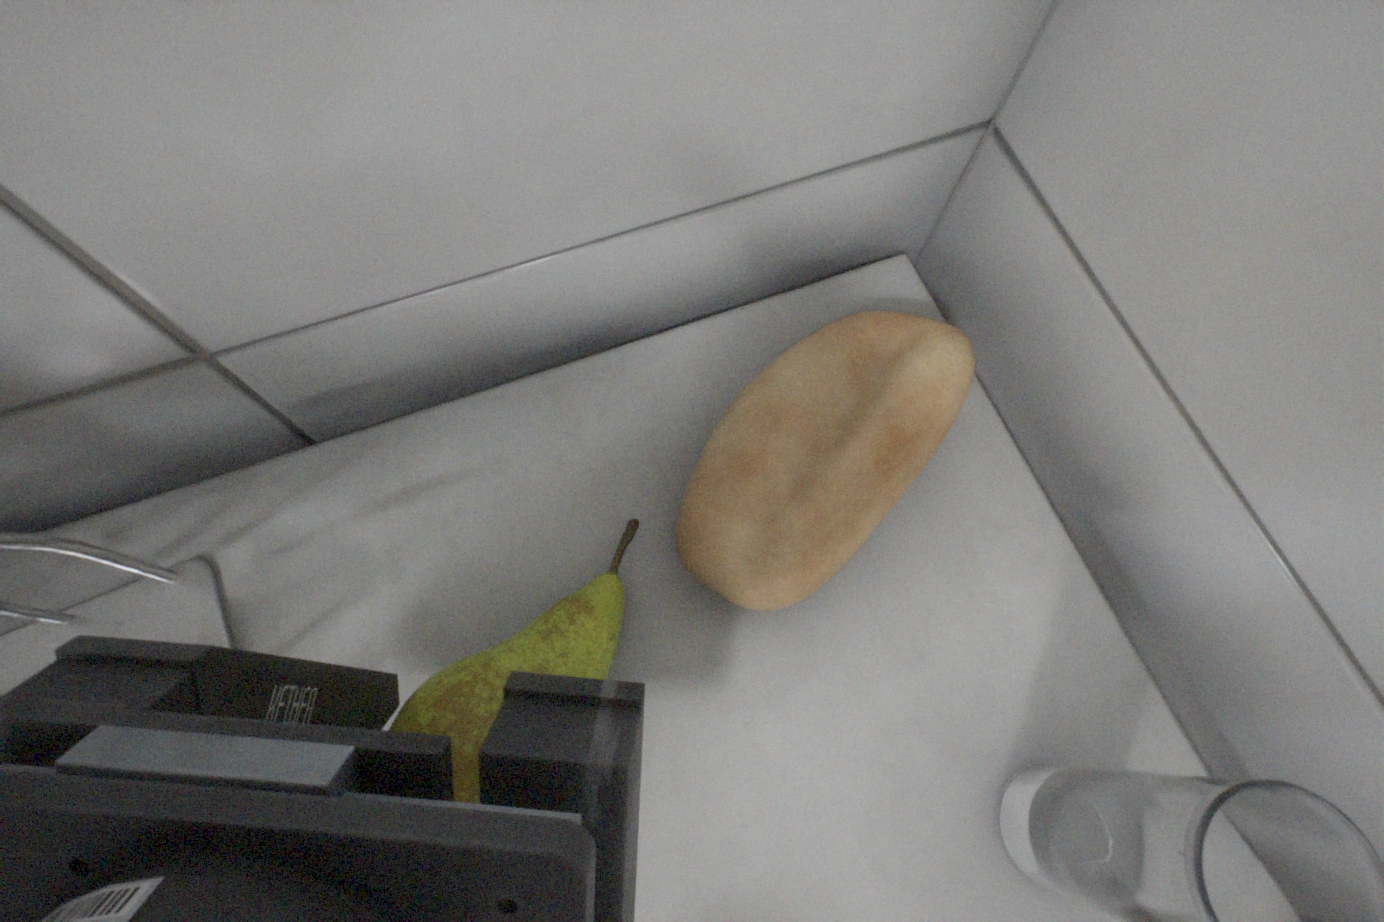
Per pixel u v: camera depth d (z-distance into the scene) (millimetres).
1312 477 214
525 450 296
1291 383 210
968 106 274
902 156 287
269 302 230
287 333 249
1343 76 174
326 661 266
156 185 182
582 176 231
